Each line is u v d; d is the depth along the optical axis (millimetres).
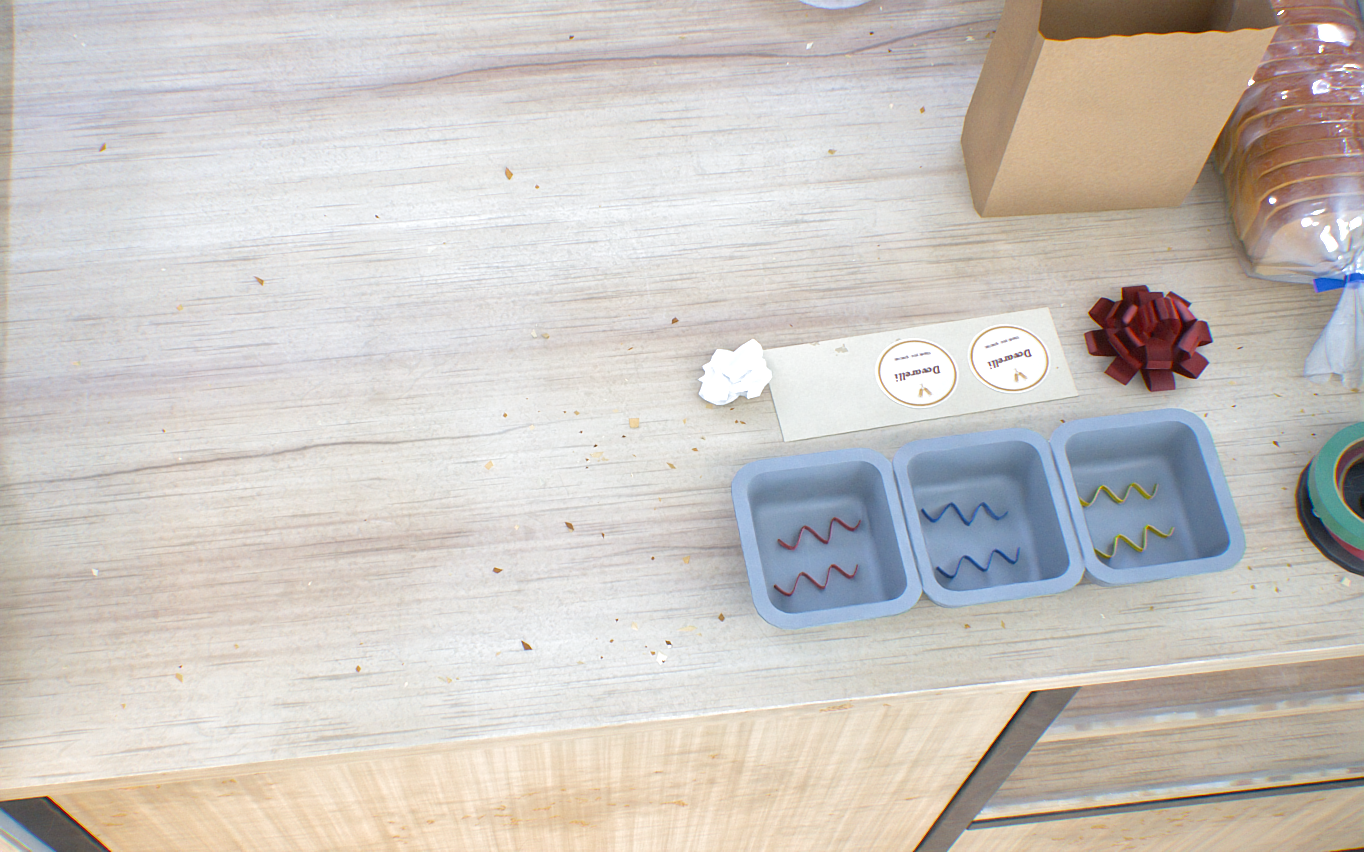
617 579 1001
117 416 1037
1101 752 1376
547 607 993
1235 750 1380
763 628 991
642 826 1264
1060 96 998
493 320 1071
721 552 1010
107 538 1004
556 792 1148
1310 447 1048
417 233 1096
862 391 1055
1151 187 1092
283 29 1160
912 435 1045
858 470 1001
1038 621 997
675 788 1175
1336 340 1080
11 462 1023
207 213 1098
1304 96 1064
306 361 1056
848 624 993
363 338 1063
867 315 1079
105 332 1061
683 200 1111
